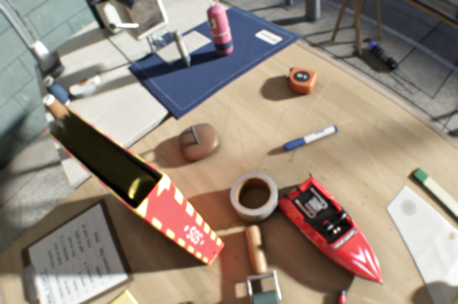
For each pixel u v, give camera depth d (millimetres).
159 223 331
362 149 630
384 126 654
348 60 1930
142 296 520
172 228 361
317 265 509
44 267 572
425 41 1956
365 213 548
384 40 2011
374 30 2095
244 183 590
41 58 867
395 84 1744
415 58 1858
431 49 1895
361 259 461
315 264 511
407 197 547
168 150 716
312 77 733
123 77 923
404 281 454
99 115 839
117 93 880
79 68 1021
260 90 781
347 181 594
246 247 552
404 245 494
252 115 736
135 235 600
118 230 612
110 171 334
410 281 451
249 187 614
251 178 583
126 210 638
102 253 580
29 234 636
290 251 533
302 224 525
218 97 791
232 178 644
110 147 357
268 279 510
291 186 610
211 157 684
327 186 596
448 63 1788
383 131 647
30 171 1839
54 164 1830
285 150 662
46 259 584
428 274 447
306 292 484
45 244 608
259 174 582
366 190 575
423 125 636
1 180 1851
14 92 1685
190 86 835
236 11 1040
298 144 649
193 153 659
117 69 957
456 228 482
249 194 615
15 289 546
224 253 551
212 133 681
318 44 2072
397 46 1955
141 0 743
